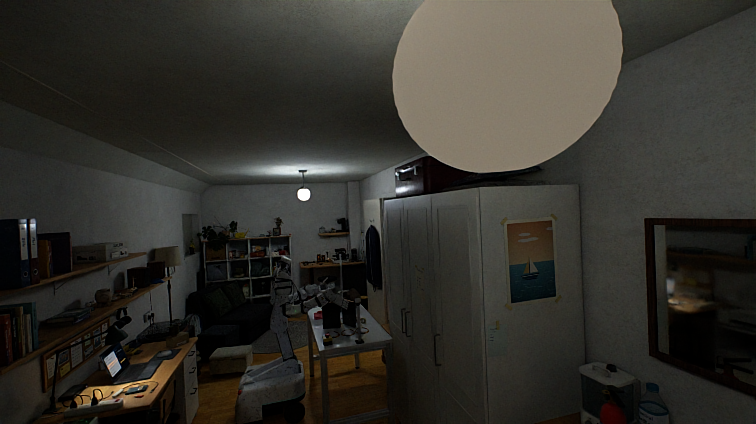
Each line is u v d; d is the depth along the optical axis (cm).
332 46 121.9
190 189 542.3
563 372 171.3
